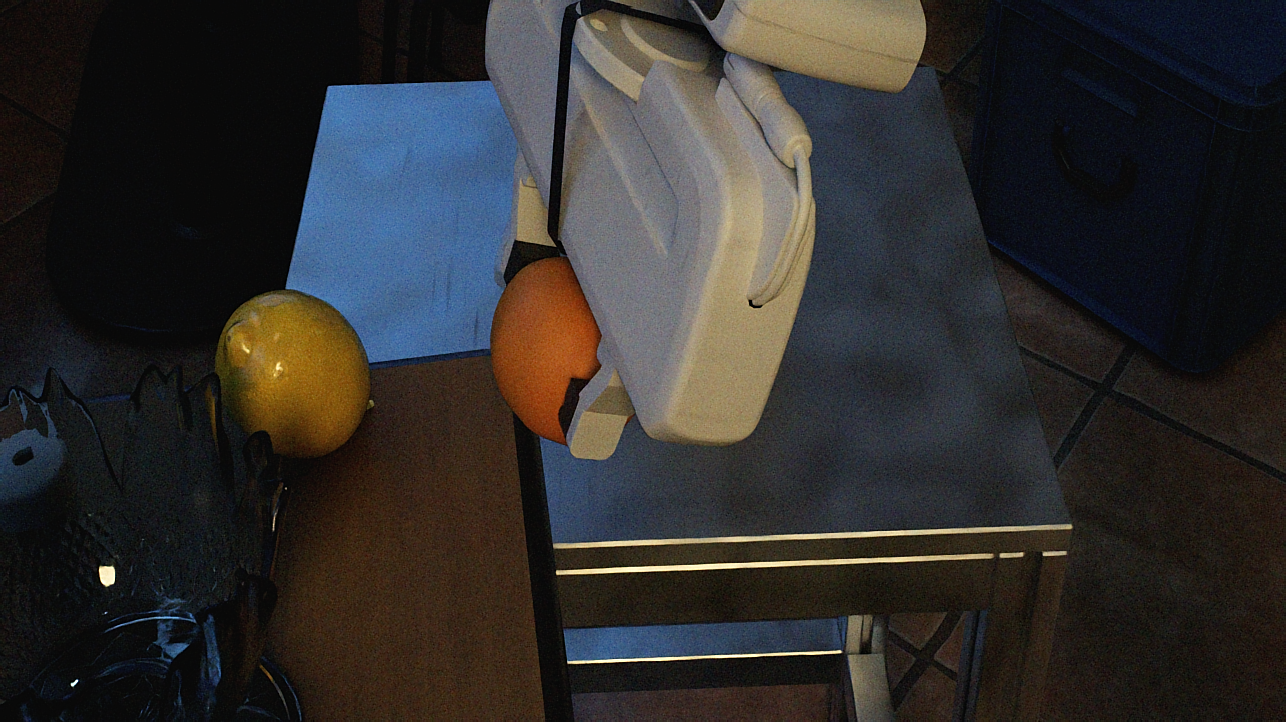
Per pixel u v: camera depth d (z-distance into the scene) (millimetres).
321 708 607
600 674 1418
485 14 1702
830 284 970
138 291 1985
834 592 847
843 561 836
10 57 2440
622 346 485
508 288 563
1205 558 1685
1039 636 868
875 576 842
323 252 999
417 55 1693
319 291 971
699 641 1424
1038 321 1966
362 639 631
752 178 448
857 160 1064
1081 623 1624
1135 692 1561
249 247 2047
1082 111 1881
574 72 535
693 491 846
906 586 847
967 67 2388
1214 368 1879
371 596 647
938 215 1019
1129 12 1826
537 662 622
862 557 832
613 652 1416
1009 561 837
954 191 1038
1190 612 1633
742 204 443
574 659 1411
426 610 642
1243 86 1694
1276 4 1835
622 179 494
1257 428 1825
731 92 467
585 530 827
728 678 1426
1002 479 850
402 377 742
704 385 459
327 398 667
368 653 626
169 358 1934
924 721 1539
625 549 823
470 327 945
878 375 910
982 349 925
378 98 1125
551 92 545
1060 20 1860
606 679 1421
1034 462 859
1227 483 1763
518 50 572
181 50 1929
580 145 522
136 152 2205
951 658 1594
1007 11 1914
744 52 421
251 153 2200
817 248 996
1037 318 1970
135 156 2198
